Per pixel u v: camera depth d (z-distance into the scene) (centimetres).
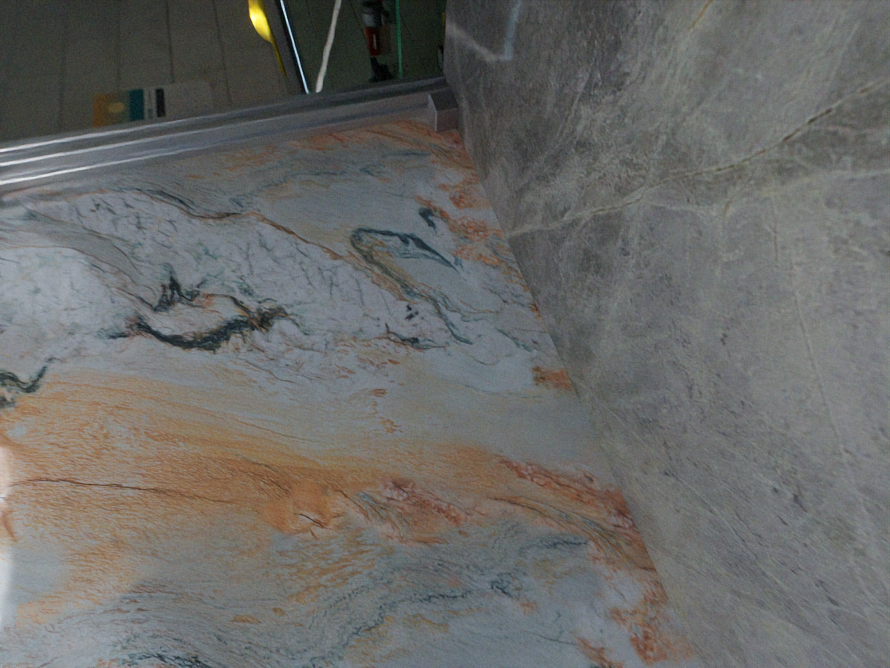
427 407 42.8
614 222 30.2
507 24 37.4
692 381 26.8
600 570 37.7
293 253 49.3
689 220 23.5
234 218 50.9
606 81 27.0
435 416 42.5
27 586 34.8
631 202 27.8
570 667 34.7
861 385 17.2
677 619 36.5
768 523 23.9
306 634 34.6
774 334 20.4
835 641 21.7
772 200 18.7
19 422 40.0
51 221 49.2
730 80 19.1
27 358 42.5
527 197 43.0
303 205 52.3
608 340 35.3
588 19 27.1
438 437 41.7
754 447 23.4
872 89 14.4
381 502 38.9
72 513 37.1
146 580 35.4
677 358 27.6
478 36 43.9
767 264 19.8
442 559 37.3
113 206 50.6
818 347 18.5
